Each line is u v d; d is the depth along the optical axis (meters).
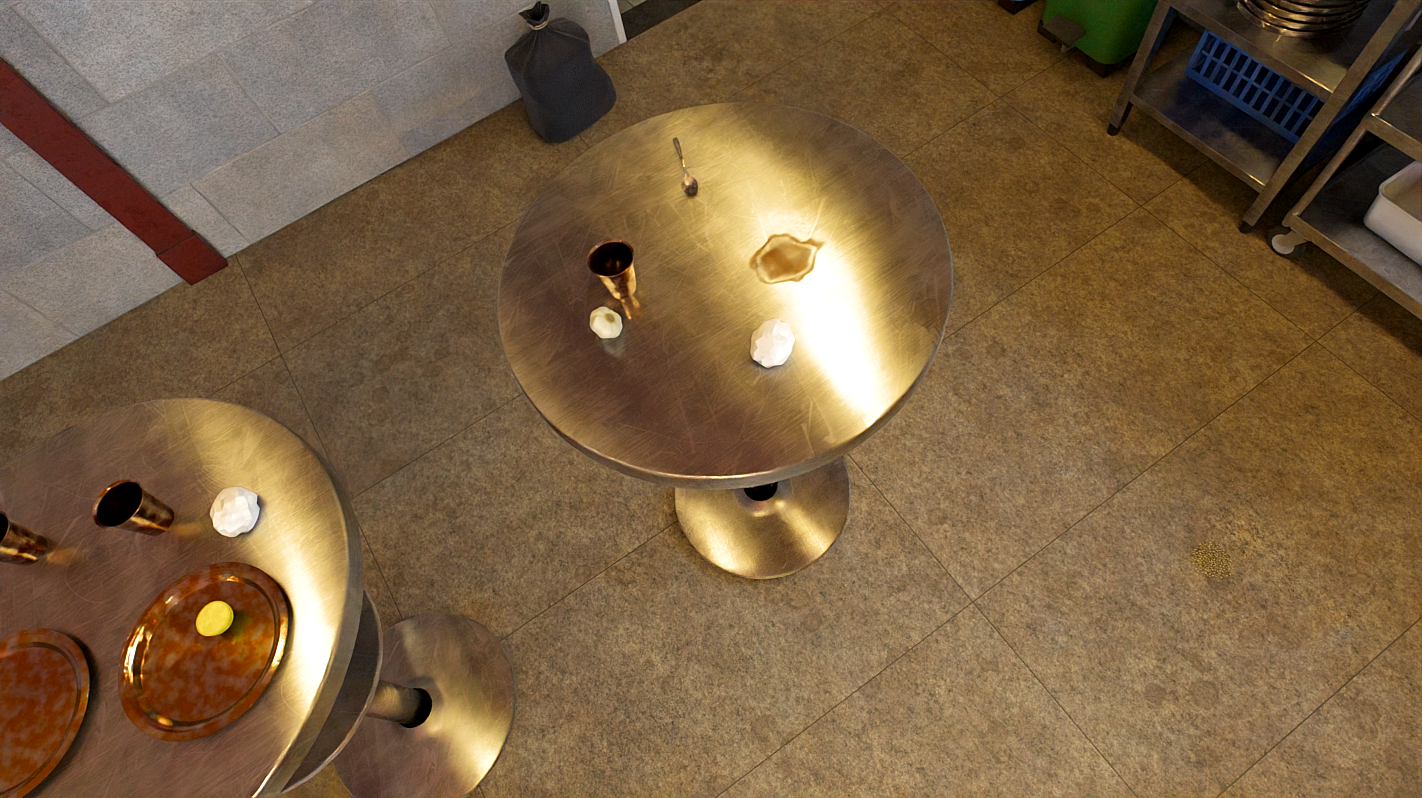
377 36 2.440
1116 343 2.185
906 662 1.867
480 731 1.872
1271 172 2.171
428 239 2.631
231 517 1.069
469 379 2.361
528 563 2.079
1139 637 1.837
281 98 2.411
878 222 1.218
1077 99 2.603
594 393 1.134
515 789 1.833
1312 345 2.120
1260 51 1.960
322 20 2.317
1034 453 2.067
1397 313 2.136
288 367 2.453
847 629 1.916
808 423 1.077
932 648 1.875
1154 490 1.989
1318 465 1.973
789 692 1.865
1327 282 2.201
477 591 2.060
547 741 1.873
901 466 2.090
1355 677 1.752
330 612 1.028
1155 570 1.901
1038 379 2.161
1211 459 2.009
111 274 2.506
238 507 1.074
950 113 2.635
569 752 1.857
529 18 2.455
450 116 2.782
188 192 2.457
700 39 2.934
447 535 2.140
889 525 2.021
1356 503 1.921
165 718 0.985
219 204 2.540
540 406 1.134
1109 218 2.376
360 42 2.424
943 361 2.218
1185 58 2.394
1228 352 2.137
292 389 2.414
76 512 1.137
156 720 0.979
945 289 1.150
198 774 0.953
